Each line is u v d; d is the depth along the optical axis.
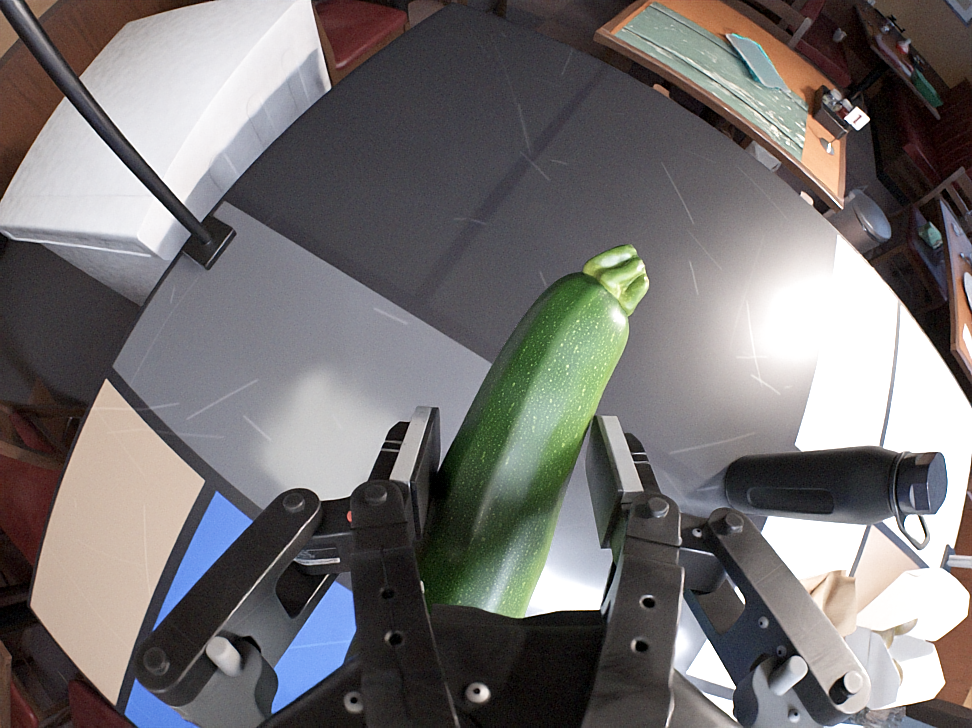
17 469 0.660
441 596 0.107
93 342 1.192
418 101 0.516
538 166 0.511
